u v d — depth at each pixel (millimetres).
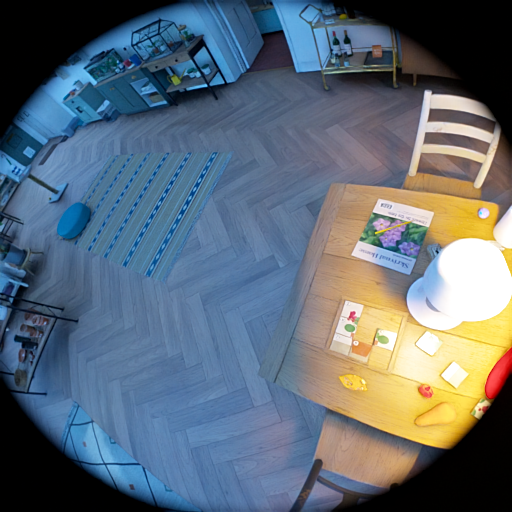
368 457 845
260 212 2104
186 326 1924
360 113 2143
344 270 898
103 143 4066
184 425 1607
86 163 4003
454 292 462
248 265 1936
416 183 1221
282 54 3102
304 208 1955
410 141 1835
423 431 612
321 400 755
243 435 1450
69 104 4329
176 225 2426
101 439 1783
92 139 4399
